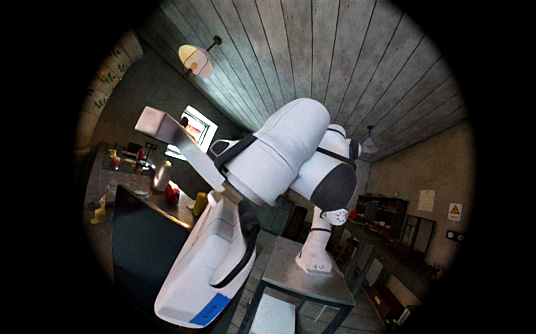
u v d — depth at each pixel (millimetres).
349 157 226
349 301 249
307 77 1001
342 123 1523
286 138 121
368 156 2119
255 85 1363
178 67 1150
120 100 723
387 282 771
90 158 559
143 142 1166
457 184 443
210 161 113
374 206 1546
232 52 882
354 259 1056
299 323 539
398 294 562
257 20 539
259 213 2404
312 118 130
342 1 295
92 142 556
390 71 553
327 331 228
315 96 1233
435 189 667
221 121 2612
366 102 974
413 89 552
